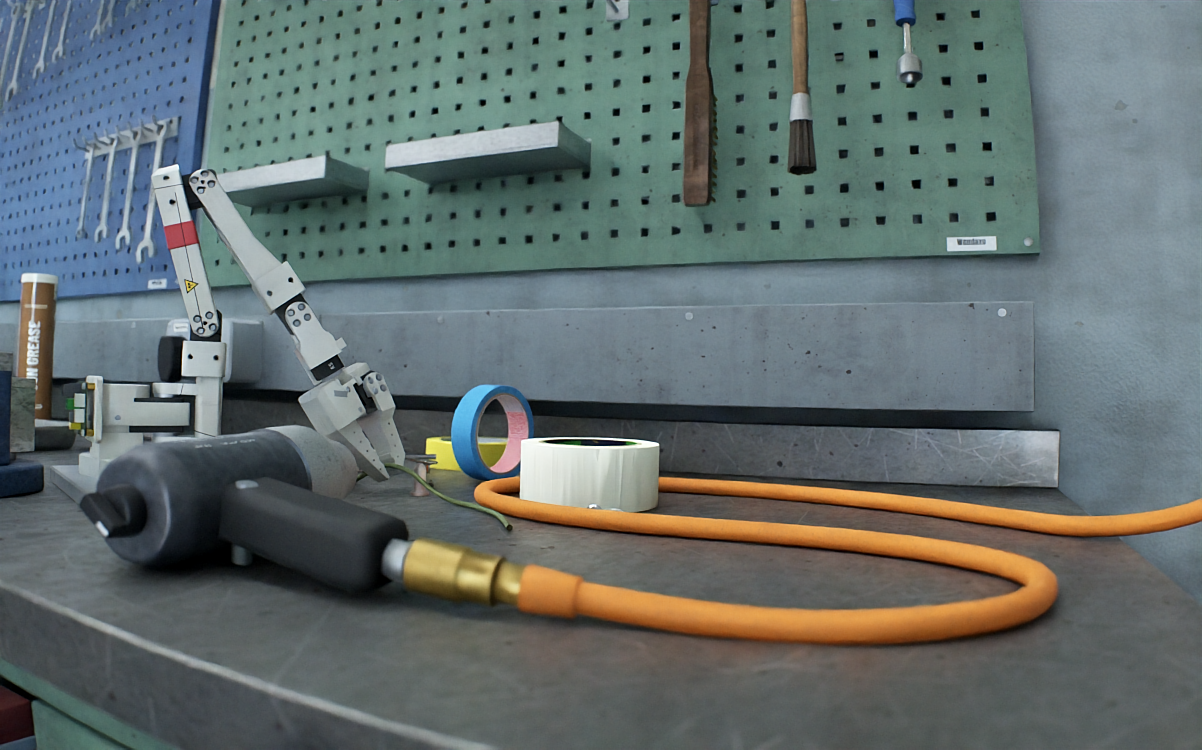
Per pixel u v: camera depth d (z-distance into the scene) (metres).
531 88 0.992
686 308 0.787
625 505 0.595
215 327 0.607
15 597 0.300
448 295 1.049
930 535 0.504
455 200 1.029
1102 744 0.182
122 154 1.356
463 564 0.325
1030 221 0.742
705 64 0.853
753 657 0.276
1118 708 0.204
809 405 0.730
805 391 0.733
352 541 0.328
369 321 0.951
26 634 0.296
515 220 0.989
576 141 0.912
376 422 0.676
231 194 1.103
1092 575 0.371
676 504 0.648
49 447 0.830
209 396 0.603
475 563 0.325
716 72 0.891
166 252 1.275
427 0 1.074
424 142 0.943
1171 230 0.697
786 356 0.742
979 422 0.771
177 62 1.307
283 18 1.196
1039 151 0.758
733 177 0.876
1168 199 0.700
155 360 1.123
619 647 0.287
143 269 1.301
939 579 0.383
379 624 0.305
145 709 0.258
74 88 1.457
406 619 0.313
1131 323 0.711
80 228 1.351
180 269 0.595
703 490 0.704
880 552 0.442
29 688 0.365
